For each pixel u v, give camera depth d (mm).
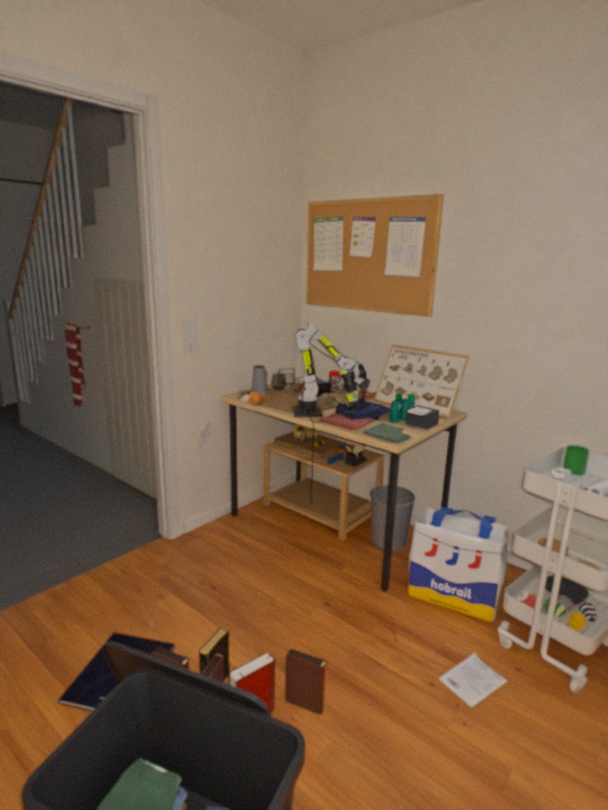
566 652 2052
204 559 2613
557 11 2049
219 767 1410
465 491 2741
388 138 2624
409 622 2199
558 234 2207
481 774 1557
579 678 1853
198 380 2718
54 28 1872
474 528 2405
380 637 2108
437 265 2589
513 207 2302
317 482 3319
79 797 1282
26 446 4044
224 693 1376
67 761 1238
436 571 2277
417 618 2224
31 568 2504
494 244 2388
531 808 1464
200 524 2926
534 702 1816
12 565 2524
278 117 2776
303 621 2189
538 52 2120
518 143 2237
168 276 2450
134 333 2989
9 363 4979
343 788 1506
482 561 2191
